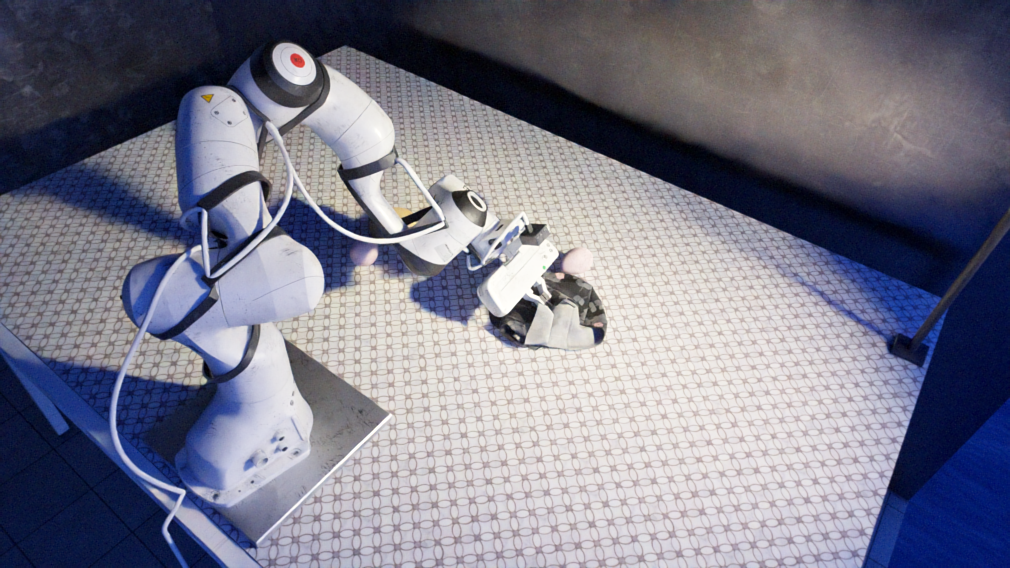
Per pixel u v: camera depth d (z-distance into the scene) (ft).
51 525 5.917
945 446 5.946
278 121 3.368
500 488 3.614
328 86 3.427
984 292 5.052
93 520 5.965
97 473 6.289
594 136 6.505
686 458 3.807
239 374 3.156
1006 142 4.465
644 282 4.852
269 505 3.420
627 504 3.584
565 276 4.782
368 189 3.832
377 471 3.651
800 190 5.508
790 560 3.410
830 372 4.323
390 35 7.514
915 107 4.679
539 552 3.372
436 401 4.004
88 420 3.809
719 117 5.605
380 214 3.924
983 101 4.422
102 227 4.993
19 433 6.556
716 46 5.305
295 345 4.264
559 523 3.488
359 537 3.382
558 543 3.410
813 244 5.264
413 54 7.448
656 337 4.467
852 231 5.422
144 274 2.822
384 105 6.492
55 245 4.827
